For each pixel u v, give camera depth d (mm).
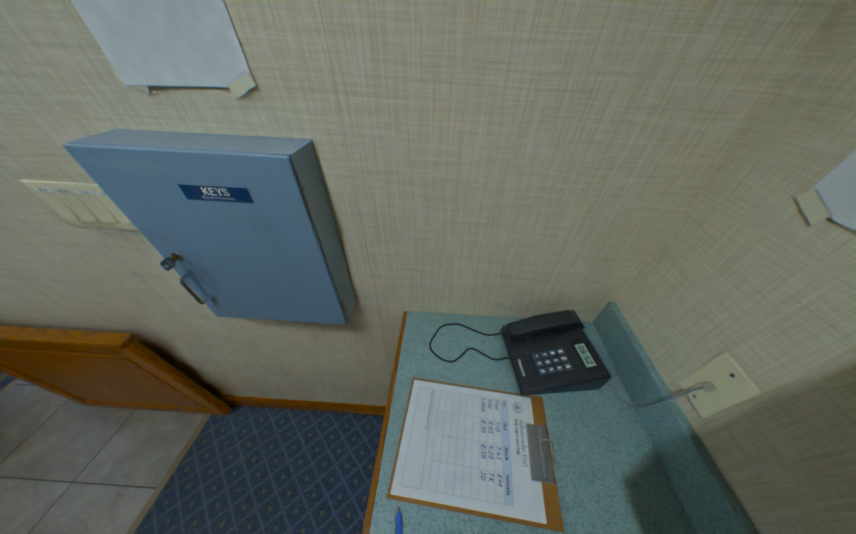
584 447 532
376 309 788
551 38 354
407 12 344
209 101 427
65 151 497
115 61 391
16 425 1301
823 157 333
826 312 323
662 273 564
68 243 663
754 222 403
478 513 449
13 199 579
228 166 405
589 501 469
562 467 505
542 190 503
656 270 580
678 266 527
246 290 611
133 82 408
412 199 530
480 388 611
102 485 1144
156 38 372
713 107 398
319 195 496
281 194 434
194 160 401
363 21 352
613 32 347
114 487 1141
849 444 299
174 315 865
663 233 555
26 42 386
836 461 308
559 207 526
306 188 448
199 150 400
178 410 1312
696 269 490
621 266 624
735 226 429
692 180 476
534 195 511
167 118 448
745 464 396
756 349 391
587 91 392
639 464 513
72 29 373
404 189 516
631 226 548
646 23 340
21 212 603
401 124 436
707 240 473
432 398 589
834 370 313
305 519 1088
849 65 316
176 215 474
